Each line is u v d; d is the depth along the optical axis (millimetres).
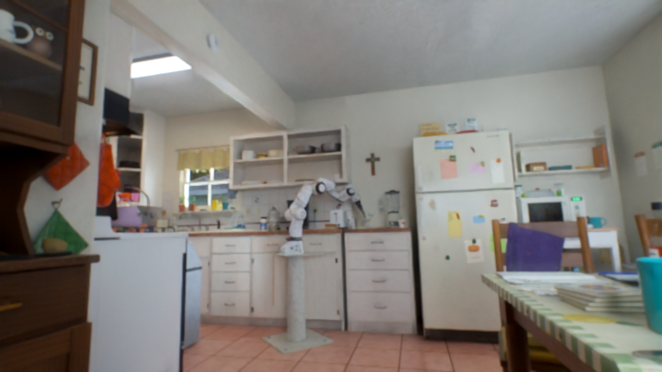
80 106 1400
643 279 469
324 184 3063
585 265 1426
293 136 3926
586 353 422
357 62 3153
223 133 4261
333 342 2730
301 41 2781
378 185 3708
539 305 629
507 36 2792
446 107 3640
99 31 1508
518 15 2512
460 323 2626
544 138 3371
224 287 3331
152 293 1843
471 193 2728
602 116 3273
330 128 3603
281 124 3647
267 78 3324
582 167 3120
